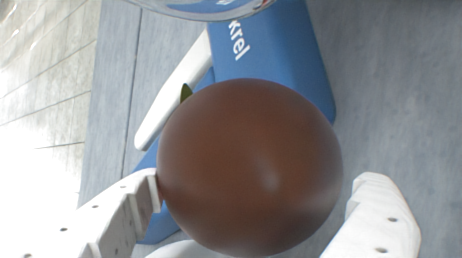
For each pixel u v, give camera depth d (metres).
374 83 0.144
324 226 0.156
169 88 0.214
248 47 0.162
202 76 0.198
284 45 0.151
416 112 0.132
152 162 0.213
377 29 0.145
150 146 0.219
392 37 0.141
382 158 0.140
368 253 0.075
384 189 0.092
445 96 0.125
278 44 0.151
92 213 0.099
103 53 0.338
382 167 0.140
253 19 0.161
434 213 0.125
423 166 0.129
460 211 0.120
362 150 0.146
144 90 0.277
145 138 0.231
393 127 0.138
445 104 0.125
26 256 0.089
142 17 0.288
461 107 0.122
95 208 0.101
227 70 0.171
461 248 0.119
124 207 0.103
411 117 0.133
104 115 0.326
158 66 0.265
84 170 0.349
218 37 0.178
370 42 0.147
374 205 0.087
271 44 0.153
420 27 0.133
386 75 0.141
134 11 0.299
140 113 0.279
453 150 0.122
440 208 0.124
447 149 0.124
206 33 0.193
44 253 0.088
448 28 0.126
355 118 0.149
